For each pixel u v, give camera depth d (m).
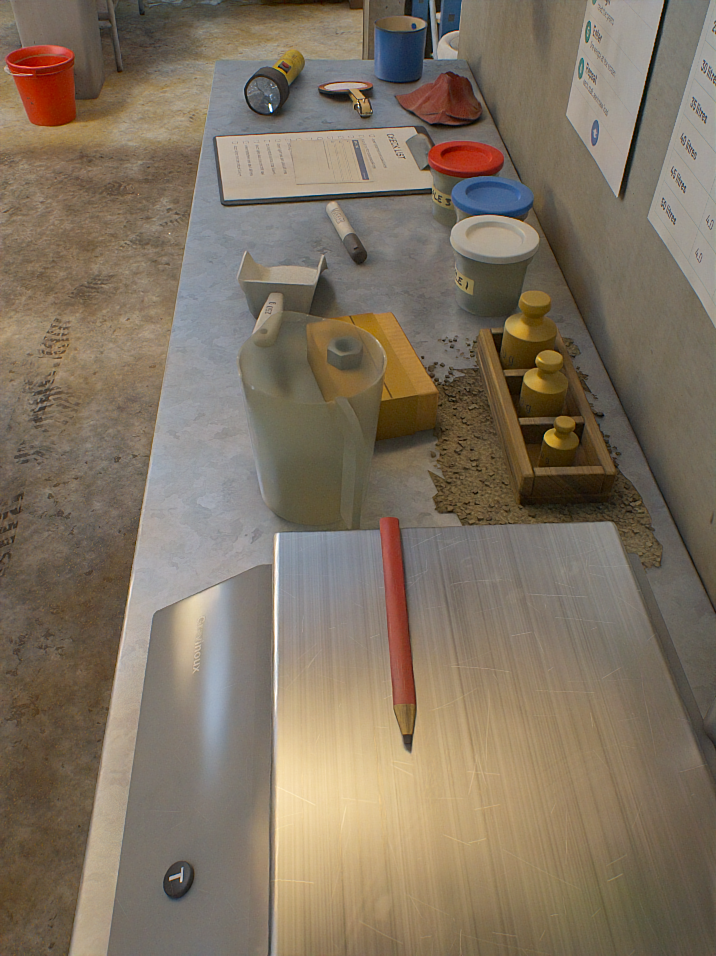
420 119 1.397
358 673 0.510
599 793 0.458
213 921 0.439
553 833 0.442
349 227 1.094
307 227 1.129
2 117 3.679
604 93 0.890
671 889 0.422
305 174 1.232
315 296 1.008
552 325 0.851
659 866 0.430
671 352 0.756
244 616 0.571
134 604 0.679
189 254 1.075
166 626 0.605
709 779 0.464
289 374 0.898
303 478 0.785
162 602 0.681
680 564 0.716
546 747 0.477
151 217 3.044
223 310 0.984
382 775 0.463
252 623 0.562
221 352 0.925
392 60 1.489
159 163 3.367
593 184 0.943
